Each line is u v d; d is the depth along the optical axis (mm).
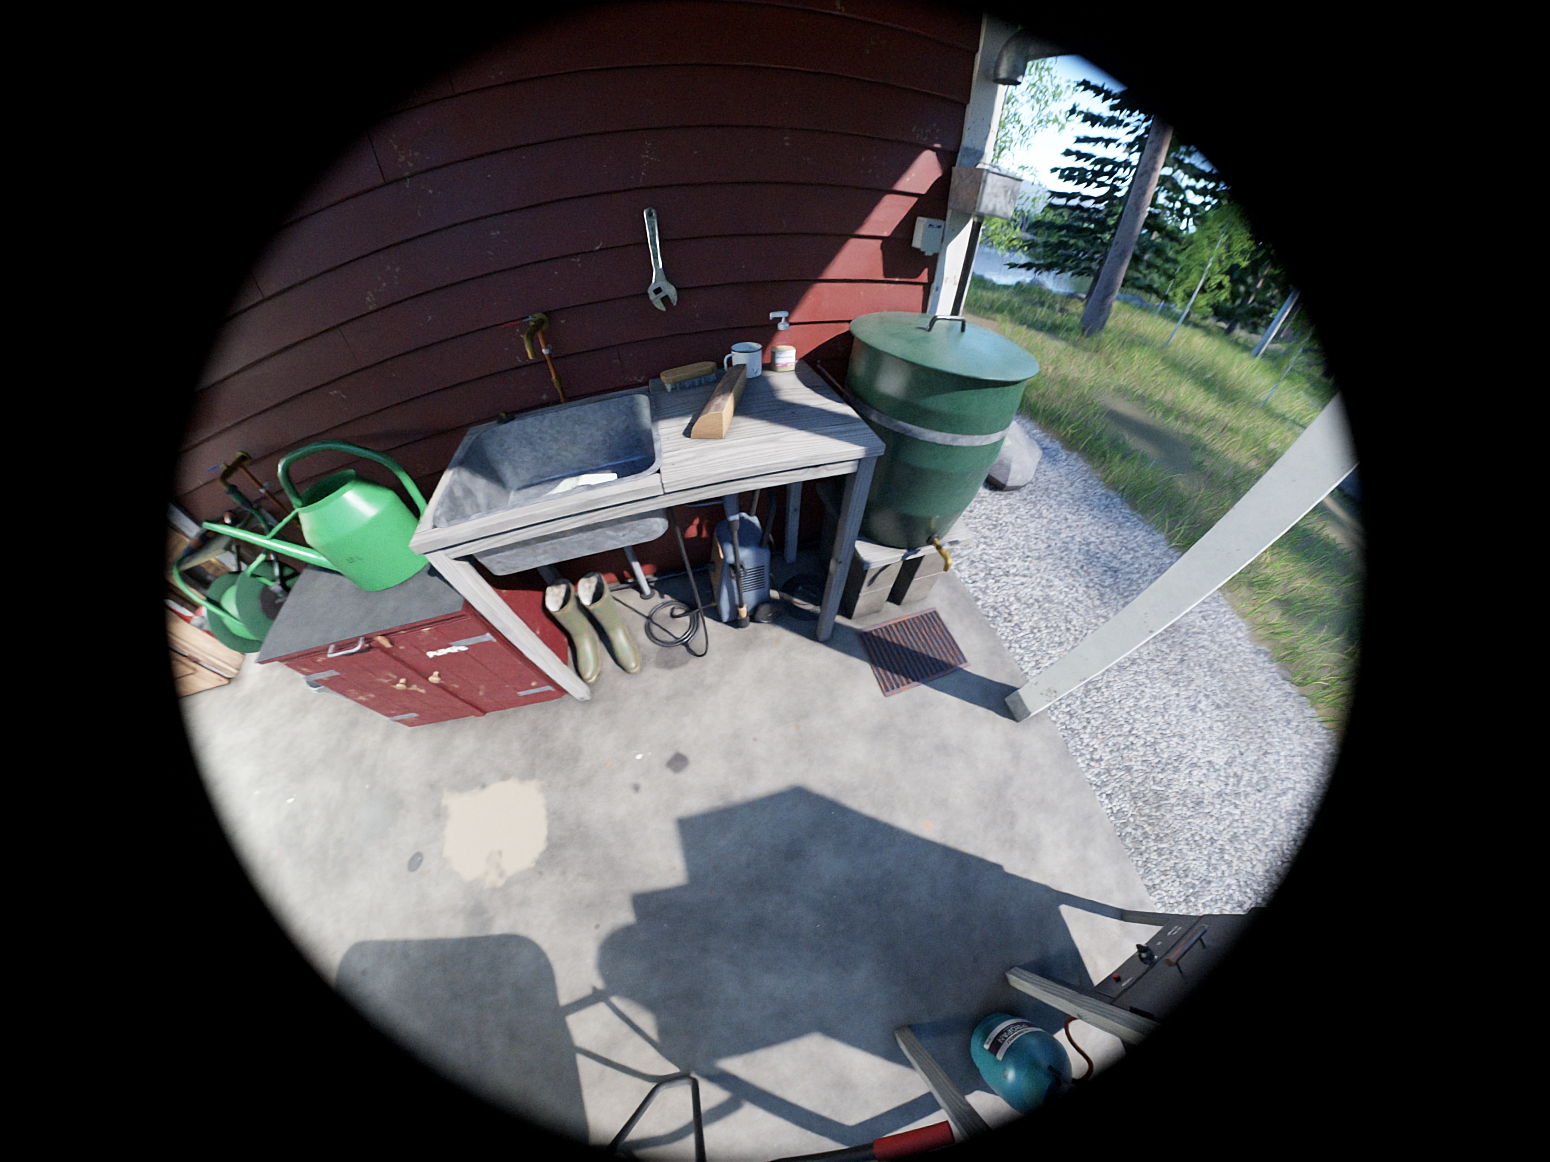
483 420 951
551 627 1314
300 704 1191
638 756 1193
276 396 634
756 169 680
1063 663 1006
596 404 931
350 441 818
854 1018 710
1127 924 763
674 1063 634
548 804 1072
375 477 925
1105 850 920
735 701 1326
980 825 1026
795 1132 524
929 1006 714
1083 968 712
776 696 1338
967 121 637
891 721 1269
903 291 1009
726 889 941
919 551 1234
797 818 1074
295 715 1155
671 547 1593
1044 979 634
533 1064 591
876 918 880
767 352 1067
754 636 1497
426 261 607
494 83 409
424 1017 612
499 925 821
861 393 920
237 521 710
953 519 1120
